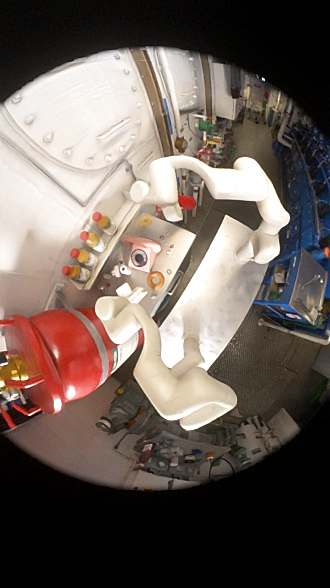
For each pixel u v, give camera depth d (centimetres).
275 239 35.6
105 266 80.6
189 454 32.0
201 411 17.9
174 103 31.8
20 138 11.5
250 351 114.8
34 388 18.8
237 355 118.9
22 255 32.2
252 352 113.5
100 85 11.9
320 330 45.6
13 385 11.0
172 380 22.3
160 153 63.8
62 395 20.1
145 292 52.8
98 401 97.3
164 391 19.8
